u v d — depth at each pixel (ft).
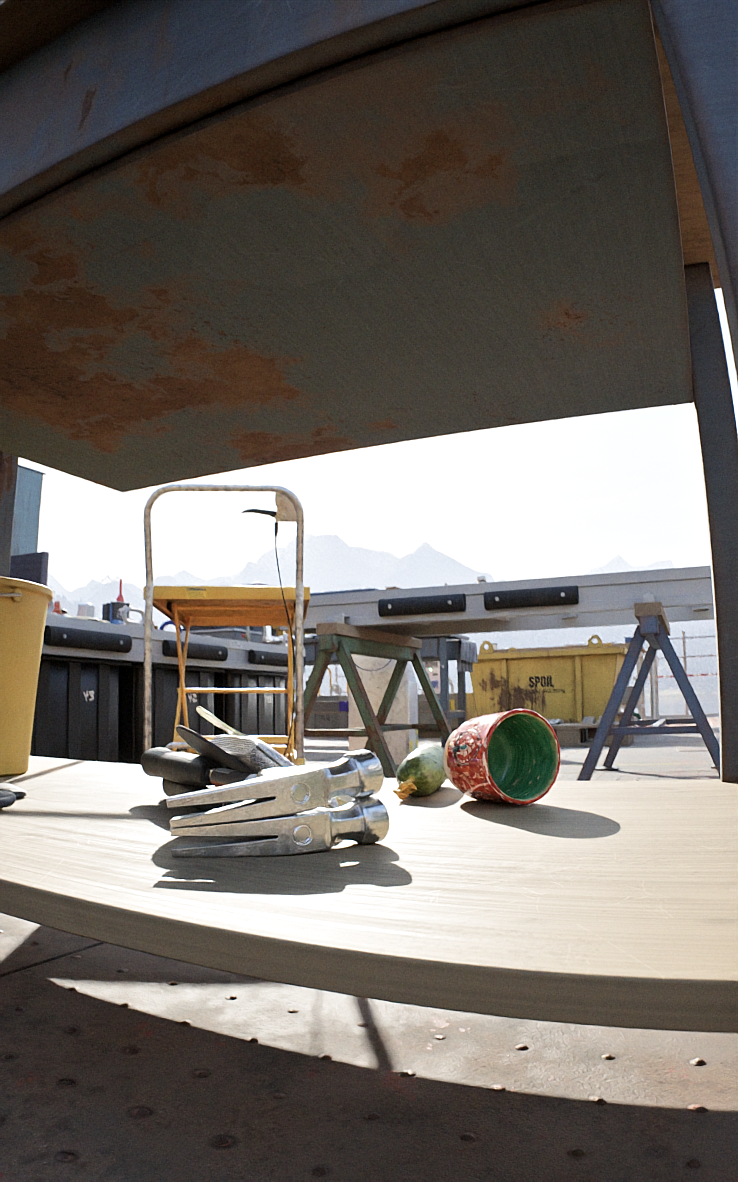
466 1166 1.362
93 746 8.500
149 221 1.608
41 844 1.491
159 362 2.373
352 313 2.100
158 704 9.630
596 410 2.830
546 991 0.777
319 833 1.504
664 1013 0.720
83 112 1.398
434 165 1.447
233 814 1.444
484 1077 1.778
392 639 10.684
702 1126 1.418
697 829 1.587
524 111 1.272
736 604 2.459
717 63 0.771
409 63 1.155
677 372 2.450
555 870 1.287
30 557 8.961
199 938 0.978
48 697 7.899
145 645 6.122
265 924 0.990
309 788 1.503
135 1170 1.313
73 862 1.337
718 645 2.473
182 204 1.554
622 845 1.474
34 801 2.149
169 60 1.301
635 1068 1.752
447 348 2.329
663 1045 1.871
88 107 1.393
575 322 2.135
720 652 2.465
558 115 1.277
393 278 1.911
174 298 1.972
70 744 8.140
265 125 1.313
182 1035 2.035
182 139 1.336
